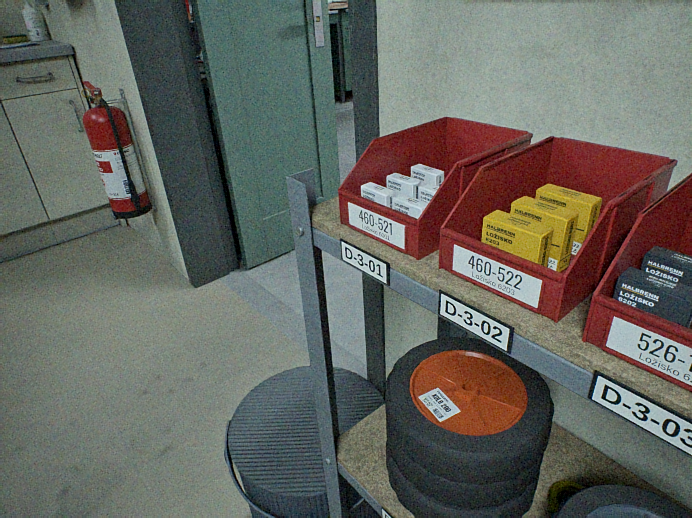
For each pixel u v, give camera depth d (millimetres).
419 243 407
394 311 968
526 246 346
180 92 1696
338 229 474
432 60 671
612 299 289
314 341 590
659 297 284
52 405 1488
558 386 711
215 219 1965
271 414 967
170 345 1707
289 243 2216
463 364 626
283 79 1913
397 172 510
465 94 650
